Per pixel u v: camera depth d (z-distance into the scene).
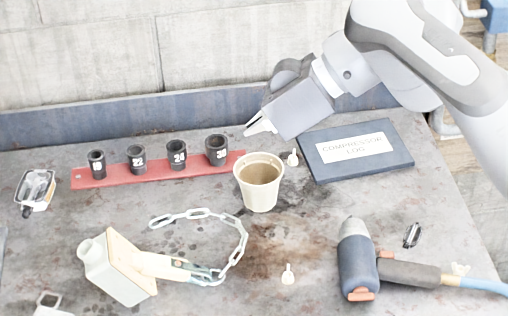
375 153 1.540
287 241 1.386
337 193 1.476
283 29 1.563
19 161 1.579
